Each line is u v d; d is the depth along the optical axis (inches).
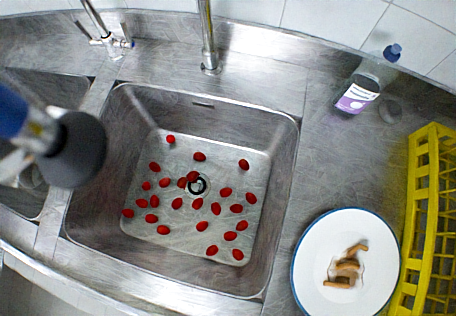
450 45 14.25
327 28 18.18
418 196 17.59
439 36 14.07
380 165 20.19
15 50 24.63
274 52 22.04
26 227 18.49
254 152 32.42
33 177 31.18
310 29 18.91
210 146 32.64
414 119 21.53
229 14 19.63
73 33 24.52
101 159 6.54
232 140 31.00
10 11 21.46
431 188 16.11
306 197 19.47
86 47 23.98
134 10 20.32
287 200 19.48
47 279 47.38
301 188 19.67
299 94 22.03
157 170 30.84
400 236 18.41
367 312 16.11
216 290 17.69
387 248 17.65
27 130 4.35
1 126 3.64
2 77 24.61
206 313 16.98
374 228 18.15
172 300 17.24
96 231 23.54
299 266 17.37
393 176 19.90
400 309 15.17
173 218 30.09
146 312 16.41
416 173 18.57
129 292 17.32
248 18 19.61
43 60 23.77
